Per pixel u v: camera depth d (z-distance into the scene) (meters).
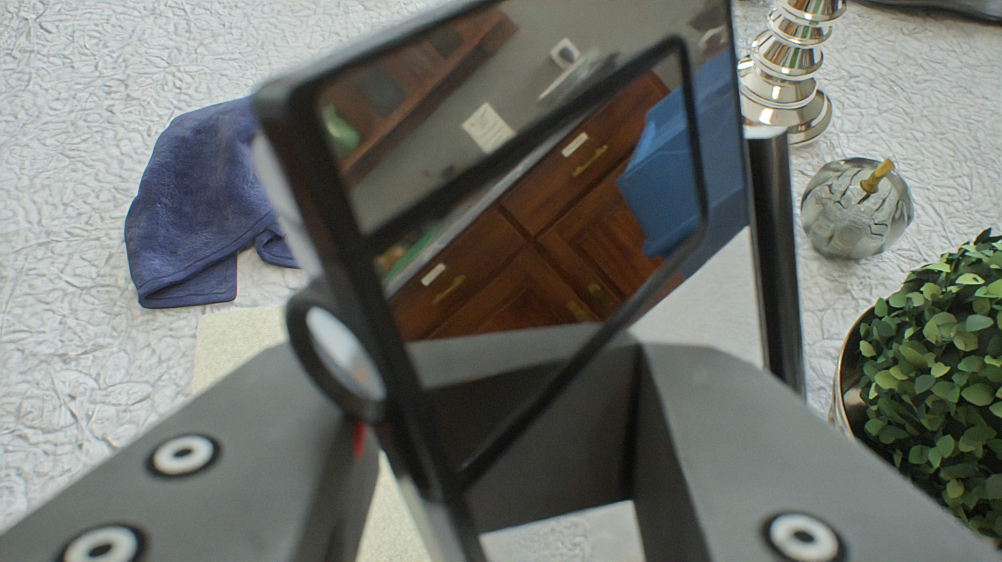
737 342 0.136
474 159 0.078
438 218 0.076
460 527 0.085
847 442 0.088
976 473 0.380
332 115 0.065
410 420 0.077
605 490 0.109
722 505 0.077
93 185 0.631
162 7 0.767
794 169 0.676
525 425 0.092
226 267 0.586
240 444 0.085
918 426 0.409
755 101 0.681
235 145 0.597
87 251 0.593
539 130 0.086
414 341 0.076
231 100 0.644
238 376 0.099
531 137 0.085
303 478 0.080
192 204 0.606
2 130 0.659
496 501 0.090
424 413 0.078
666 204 0.109
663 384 0.099
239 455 0.083
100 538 0.071
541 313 0.091
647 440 0.104
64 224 0.606
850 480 0.082
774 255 0.150
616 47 0.094
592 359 0.100
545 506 0.098
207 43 0.740
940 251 0.629
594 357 0.101
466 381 0.083
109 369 0.537
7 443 0.502
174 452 0.083
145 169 0.600
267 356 0.104
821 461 0.085
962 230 0.643
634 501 0.113
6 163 0.638
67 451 0.501
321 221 0.067
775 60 0.653
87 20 0.748
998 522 0.389
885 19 0.806
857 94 0.736
